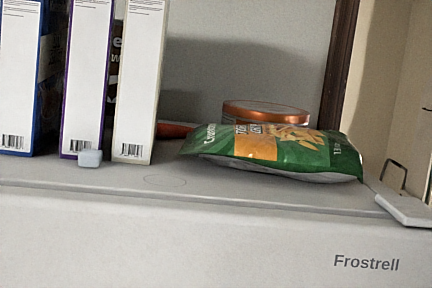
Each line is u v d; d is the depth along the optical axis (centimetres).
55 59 105.8
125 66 100.4
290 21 153.3
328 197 98.0
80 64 98.5
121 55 100.1
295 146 103.1
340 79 156.0
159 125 125.2
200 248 83.7
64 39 110.7
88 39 97.9
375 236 86.1
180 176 99.5
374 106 524.8
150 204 83.7
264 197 93.4
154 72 100.8
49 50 101.4
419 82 483.3
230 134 105.1
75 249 81.9
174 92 153.6
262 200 91.7
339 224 86.0
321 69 156.4
